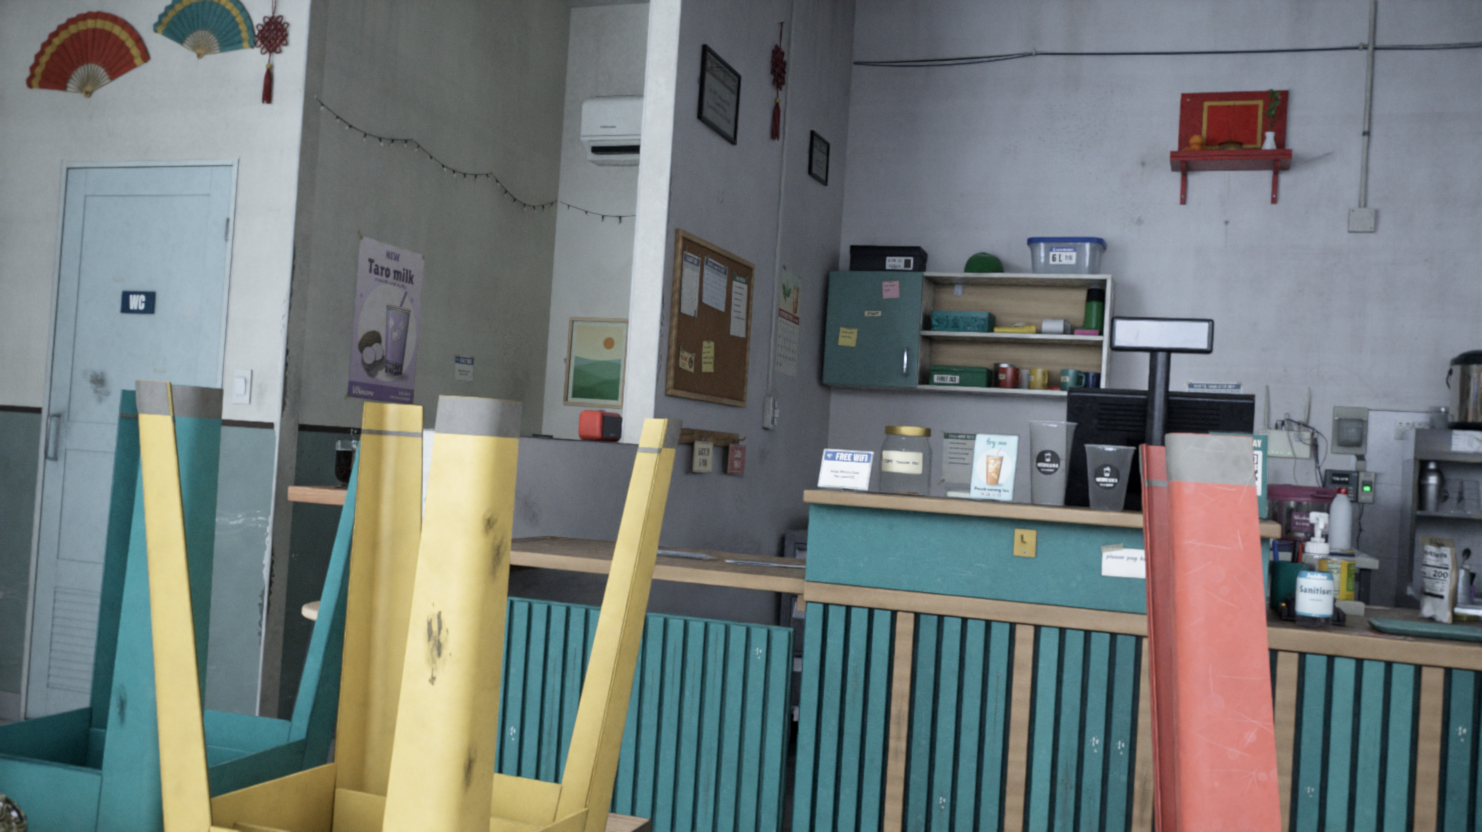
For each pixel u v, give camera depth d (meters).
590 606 2.778
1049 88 5.486
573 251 6.201
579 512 3.530
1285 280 5.145
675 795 2.694
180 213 4.662
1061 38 5.478
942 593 2.489
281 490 4.504
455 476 0.999
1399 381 4.994
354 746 1.370
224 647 4.511
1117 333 2.689
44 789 1.258
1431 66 5.004
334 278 4.711
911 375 5.372
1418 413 4.968
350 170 4.764
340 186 4.715
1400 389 4.992
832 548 2.565
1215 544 0.778
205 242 4.619
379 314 4.968
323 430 4.698
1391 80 5.049
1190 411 2.701
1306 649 2.269
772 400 4.894
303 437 4.598
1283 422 5.111
